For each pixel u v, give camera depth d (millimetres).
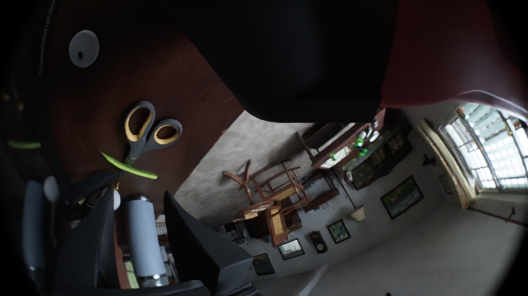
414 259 1057
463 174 849
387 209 2395
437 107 983
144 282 171
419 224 1766
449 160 1005
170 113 185
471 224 524
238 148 1561
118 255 329
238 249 68
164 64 131
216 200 2558
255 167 2065
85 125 119
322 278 2329
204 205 2560
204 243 63
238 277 60
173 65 138
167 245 2706
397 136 2233
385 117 2679
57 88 59
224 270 52
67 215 82
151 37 101
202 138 251
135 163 222
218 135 261
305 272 3124
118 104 134
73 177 153
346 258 2656
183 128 216
